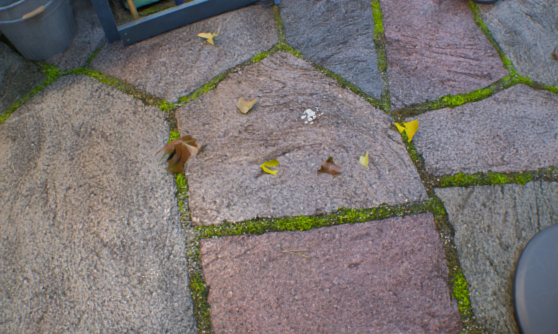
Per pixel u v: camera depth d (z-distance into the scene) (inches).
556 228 35.78
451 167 40.54
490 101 45.14
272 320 32.83
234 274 34.73
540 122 43.90
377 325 32.70
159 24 47.92
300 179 39.46
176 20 48.69
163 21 47.84
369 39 49.46
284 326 32.61
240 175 39.54
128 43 47.95
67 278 33.81
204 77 45.70
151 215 37.18
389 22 51.28
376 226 37.20
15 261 34.26
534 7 55.16
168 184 38.85
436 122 43.33
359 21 51.09
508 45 50.19
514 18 53.34
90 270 34.32
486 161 41.01
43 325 31.52
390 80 46.17
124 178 39.05
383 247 36.19
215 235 36.32
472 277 34.75
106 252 35.24
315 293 34.06
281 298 33.80
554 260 33.76
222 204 37.98
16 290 32.87
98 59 47.10
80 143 40.99
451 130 42.86
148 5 52.28
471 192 39.14
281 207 37.94
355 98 44.60
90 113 42.97
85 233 36.04
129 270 34.50
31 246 35.11
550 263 33.64
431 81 46.31
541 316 31.26
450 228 37.00
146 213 37.26
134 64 46.67
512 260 35.53
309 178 39.53
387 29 50.54
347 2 53.00
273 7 52.06
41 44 44.75
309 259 35.57
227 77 45.79
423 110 43.94
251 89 44.96
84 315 32.25
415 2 53.72
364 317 33.04
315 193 38.75
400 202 38.38
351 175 39.78
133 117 42.74
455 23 51.80
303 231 36.87
